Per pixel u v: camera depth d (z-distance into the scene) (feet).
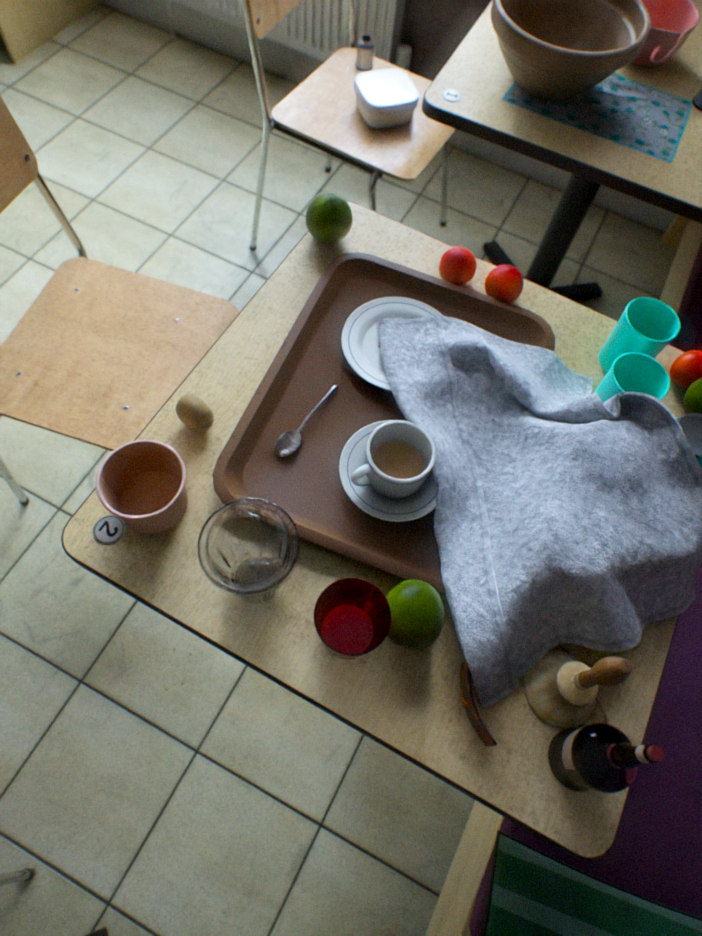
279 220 6.517
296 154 7.002
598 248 6.710
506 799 2.068
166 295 4.103
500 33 3.502
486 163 7.192
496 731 2.162
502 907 2.512
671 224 6.653
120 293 4.083
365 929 3.856
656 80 4.010
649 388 2.630
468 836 3.731
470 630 2.151
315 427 2.634
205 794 4.118
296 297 2.958
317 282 2.918
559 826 2.044
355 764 4.270
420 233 3.213
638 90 3.936
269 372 2.669
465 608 2.199
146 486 2.441
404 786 4.232
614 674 1.801
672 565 2.208
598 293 6.289
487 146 7.128
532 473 2.429
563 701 2.087
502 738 2.153
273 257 6.278
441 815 4.170
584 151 3.625
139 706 4.327
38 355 3.824
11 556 4.724
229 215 6.495
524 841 2.851
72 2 7.645
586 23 3.858
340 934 3.835
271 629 2.259
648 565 2.193
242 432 2.529
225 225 6.426
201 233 6.351
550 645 2.276
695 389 2.682
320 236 2.997
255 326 2.862
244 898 3.879
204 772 4.176
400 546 2.426
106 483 2.282
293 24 6.794
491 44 4.045
